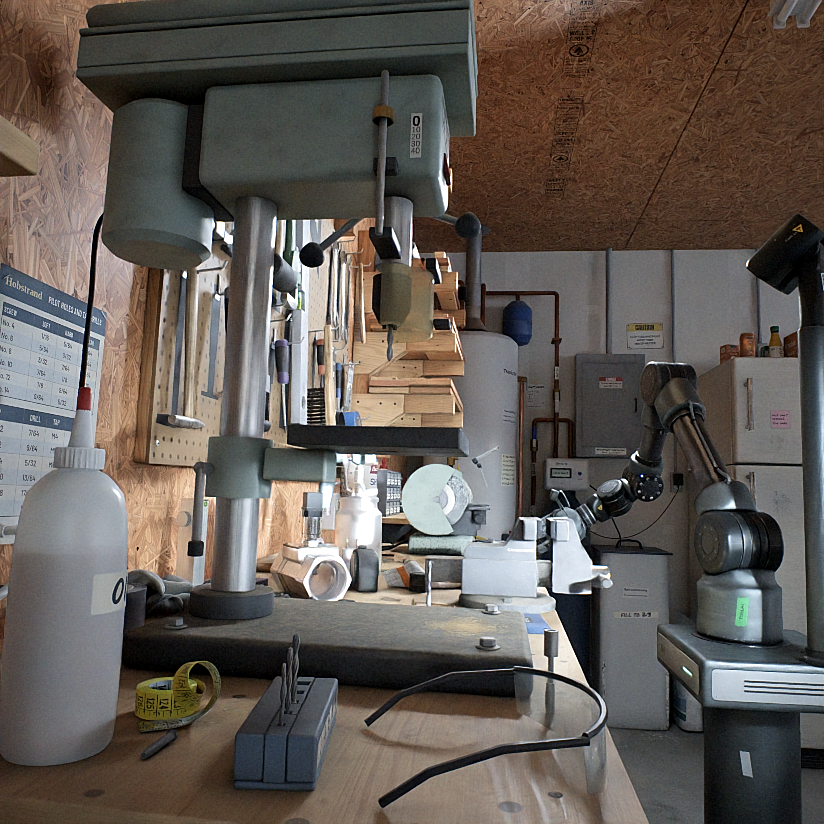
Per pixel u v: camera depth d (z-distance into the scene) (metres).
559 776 0.420
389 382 2.304
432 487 1.724
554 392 3.658
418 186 0.731
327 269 1.954
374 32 0.705
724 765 1.239
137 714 0.498
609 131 2.554
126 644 0.626
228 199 0.780
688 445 1.481
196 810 0.360
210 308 1.183
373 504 1.390
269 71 0.731
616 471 3.665
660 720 3.089
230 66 0.725
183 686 0.489
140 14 0.747
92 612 0.425
